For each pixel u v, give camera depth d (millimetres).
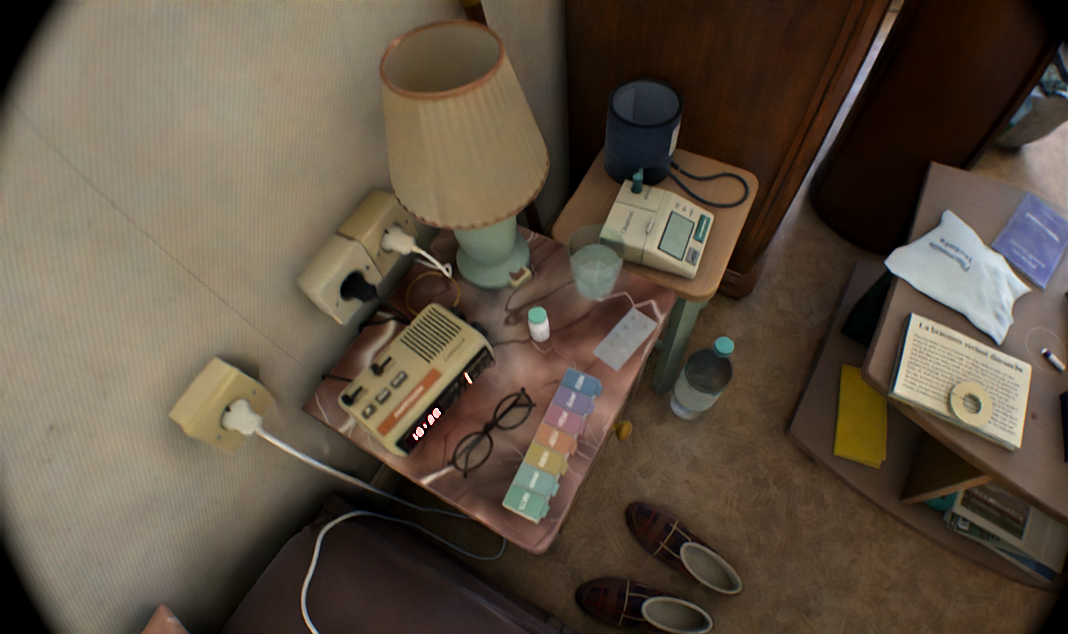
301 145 513
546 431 602
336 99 527
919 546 966
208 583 656
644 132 752
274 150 486
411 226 682
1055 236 795
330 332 689
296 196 537
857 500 1021
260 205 499
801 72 725
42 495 388
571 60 926
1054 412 661
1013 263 775
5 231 295
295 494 771
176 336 471
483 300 719
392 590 616
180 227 429
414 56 500
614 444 1110
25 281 322
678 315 861
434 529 1050
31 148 291
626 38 831
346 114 549
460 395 635
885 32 1740
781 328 1214
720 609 947
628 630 942
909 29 902
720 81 809
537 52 857
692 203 799
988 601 898
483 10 619
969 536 877
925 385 678
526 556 1016
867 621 912
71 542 431
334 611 593
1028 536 842
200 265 464
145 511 511
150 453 492
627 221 773
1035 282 758
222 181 448
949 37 819
